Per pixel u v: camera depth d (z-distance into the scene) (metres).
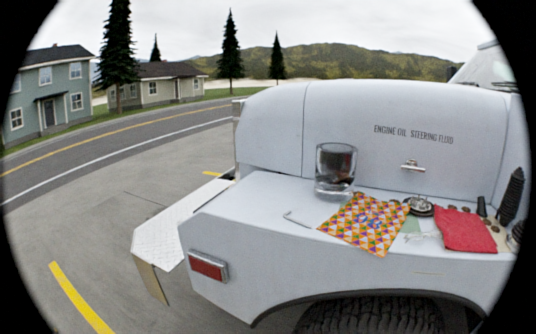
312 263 0.545
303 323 0.764
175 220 1.029
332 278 0.536
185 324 1.213
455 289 0.396
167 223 1.002
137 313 1.226
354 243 0.487
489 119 0.493
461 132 0.558
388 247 0.459
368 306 0.637
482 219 0.486
